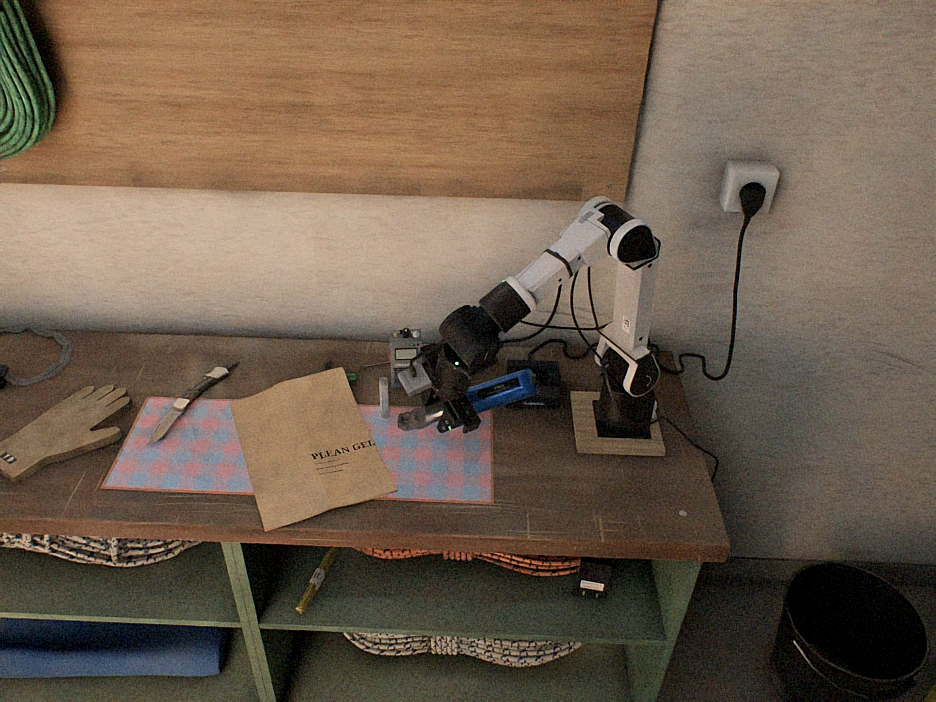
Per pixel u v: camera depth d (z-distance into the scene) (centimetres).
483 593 145.7
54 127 132.5
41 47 124.5
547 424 138.3
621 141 130.1
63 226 146.2
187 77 126.5
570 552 120.2
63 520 120.3
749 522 188.2
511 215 141.3
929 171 133.2
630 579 148.6
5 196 142.9
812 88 125.6
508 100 126.7
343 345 155.3
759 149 132.0
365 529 119.5
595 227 107.2
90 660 163.5
